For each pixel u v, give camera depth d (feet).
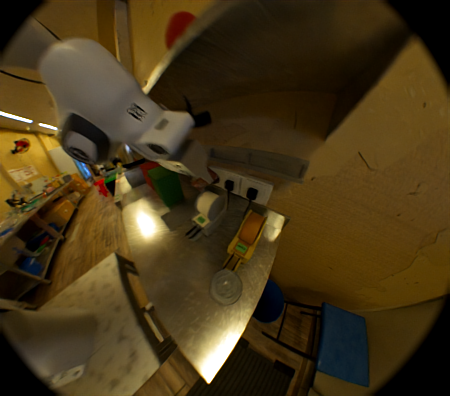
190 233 1.033
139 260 0.788
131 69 1.571
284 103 0.541
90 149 0.247
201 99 0.789
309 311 1.253
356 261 0.484
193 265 0.810
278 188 0.943
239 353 0.848
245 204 1.316
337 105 0.290
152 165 1.905
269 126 0.719
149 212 1.437
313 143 0.545
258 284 0.633
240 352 0.864
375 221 0.323
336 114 0.310
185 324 0.400
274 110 0.619
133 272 0.962
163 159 0.547
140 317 0.406
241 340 1.084
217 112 0.965
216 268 0.787
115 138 0.306
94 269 0.566
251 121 0.797
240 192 1.224
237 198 1.368
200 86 0.523
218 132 1.111
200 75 0.388
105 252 2.711
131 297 0.517
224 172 1.225
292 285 1.471
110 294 0.442
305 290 1.243
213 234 1.114
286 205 0.960
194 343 0.299
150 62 1.068
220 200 1.043
